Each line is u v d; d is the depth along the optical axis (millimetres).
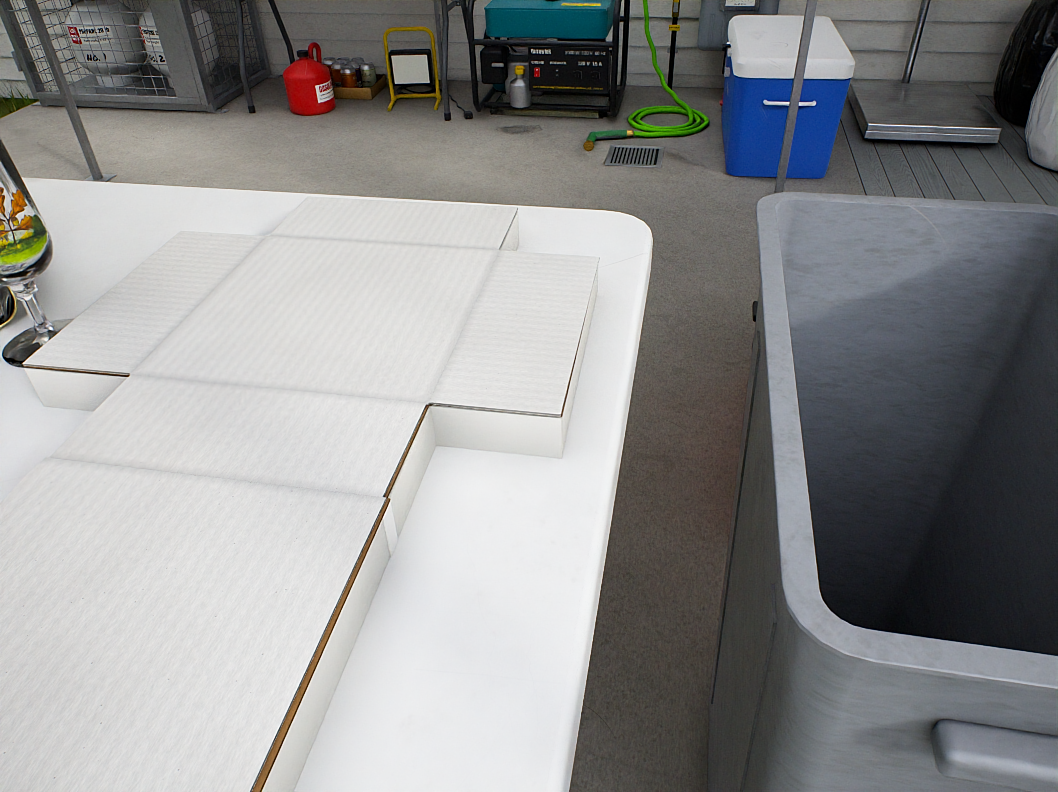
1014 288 730
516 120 3202
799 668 400
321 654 338
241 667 330
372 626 387
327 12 3598
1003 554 715
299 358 511
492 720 346
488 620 388
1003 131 2943
